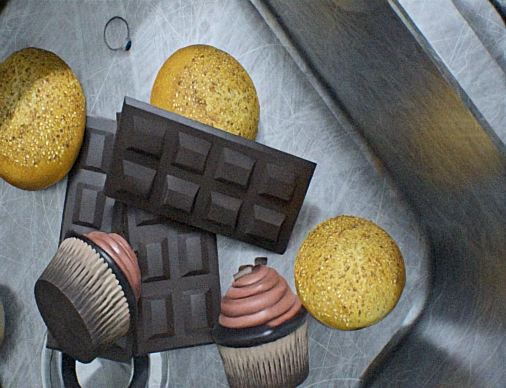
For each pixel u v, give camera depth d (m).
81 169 0.582
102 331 0.521
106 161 0.581
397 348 0.578
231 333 0.528
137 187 0.553
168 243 0.575
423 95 0.453
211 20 0.589
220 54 0.559
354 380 0.582
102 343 0.525
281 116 0.587
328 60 0.549
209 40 0.588
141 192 0.554
